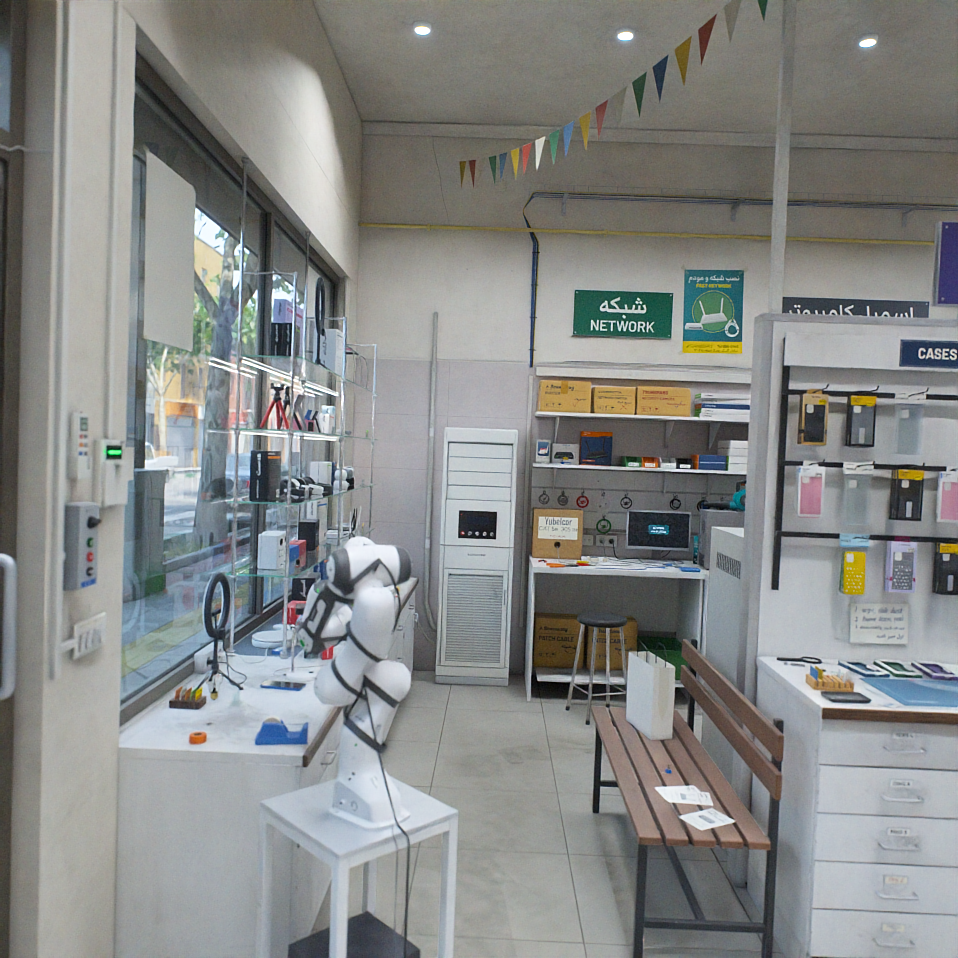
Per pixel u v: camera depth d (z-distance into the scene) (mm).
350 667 2106
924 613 3049
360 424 5925
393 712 4615
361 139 5825
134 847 2351
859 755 2465
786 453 3041
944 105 5201
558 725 4874
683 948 2692
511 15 4329
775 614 3061
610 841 3426
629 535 5724
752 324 5848
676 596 5870
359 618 2053
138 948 2360
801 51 4591
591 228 5850
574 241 5855
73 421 1996
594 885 3069
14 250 1869
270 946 2226
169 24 2496
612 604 5882
